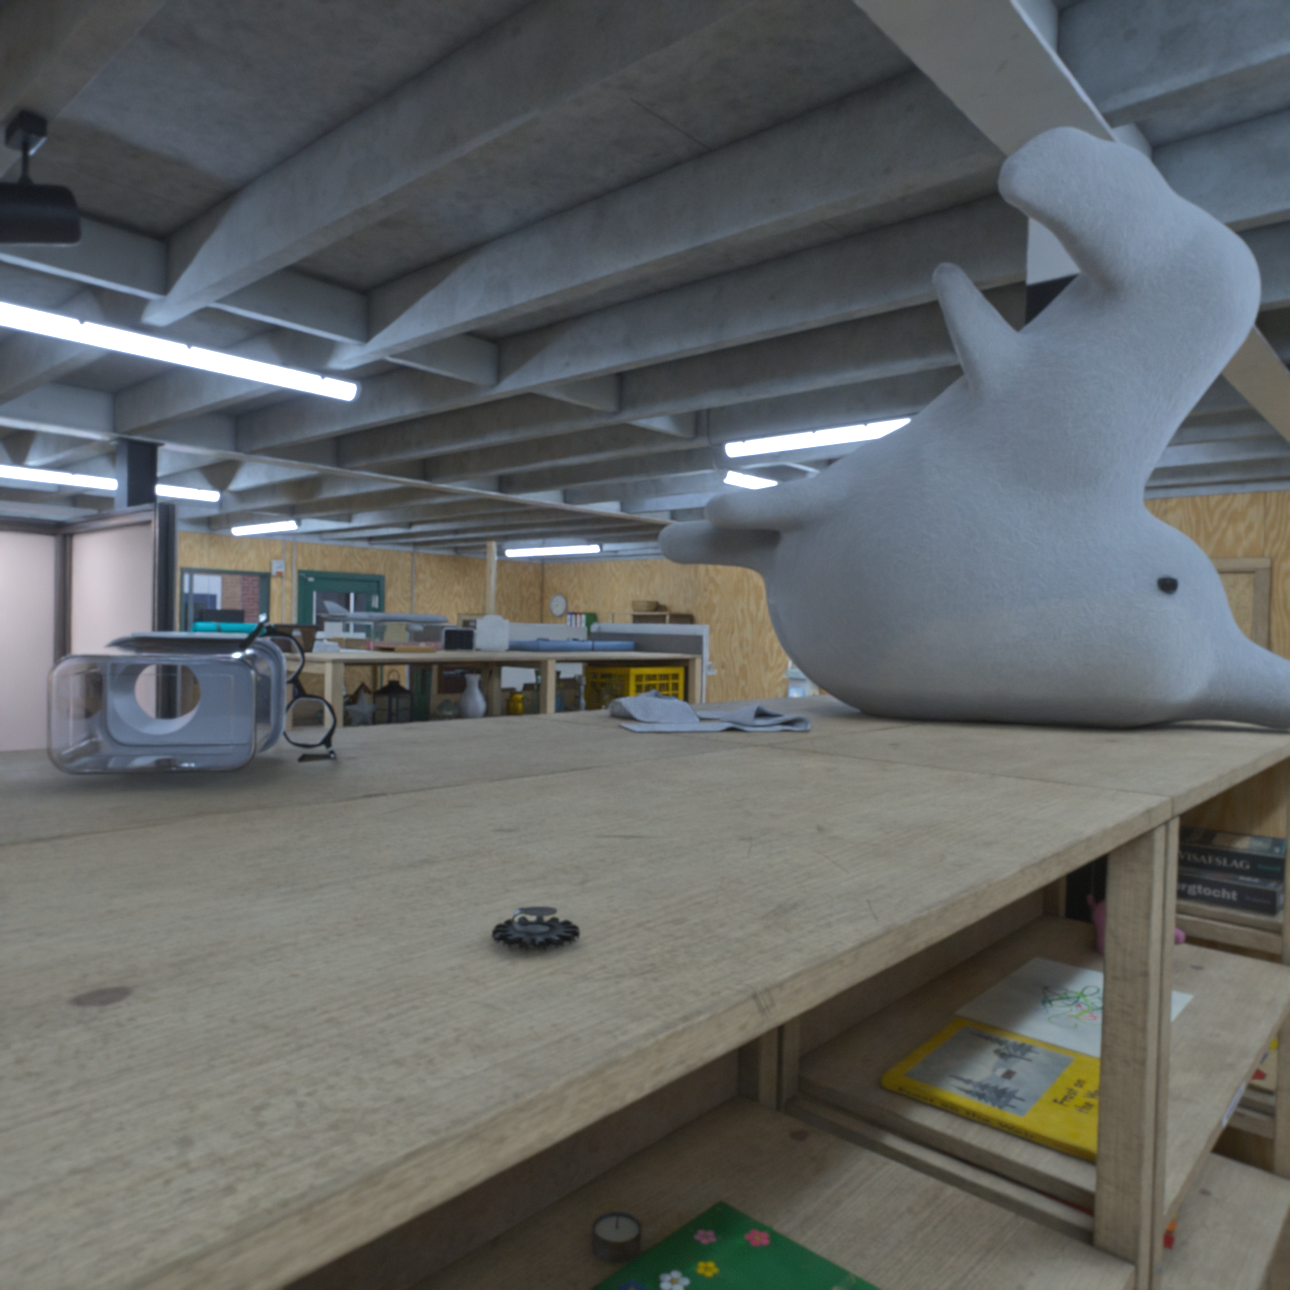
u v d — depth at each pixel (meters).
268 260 2.256
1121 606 1.222
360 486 6.299
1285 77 1.759
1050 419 1.248
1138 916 0.730
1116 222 1.177
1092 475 1.255
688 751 0.951
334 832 0.549
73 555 2.155
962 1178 0.874
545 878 0.460
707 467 5.074
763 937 0.380
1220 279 1.212
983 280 2.272
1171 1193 0.825
